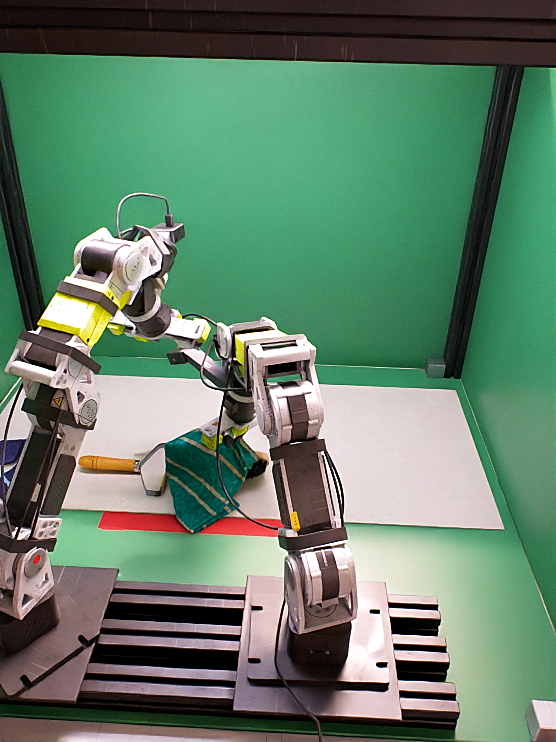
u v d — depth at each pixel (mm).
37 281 1444
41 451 805
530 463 1037
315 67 1195
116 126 1269
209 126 1261
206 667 859
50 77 1226
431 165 1281
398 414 1367
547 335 989
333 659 803
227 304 1467
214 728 793
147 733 785
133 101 1243
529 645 897
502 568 1015
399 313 1459
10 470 1181
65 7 380
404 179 1298
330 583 749
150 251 855
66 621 852
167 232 978
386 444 1277
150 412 1355
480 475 1202
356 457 1241
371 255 1388
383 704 772
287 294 1447
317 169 1295
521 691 839
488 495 1156
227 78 1213
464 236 1355
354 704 772
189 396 1410
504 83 1159
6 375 1395
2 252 1353
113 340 1533
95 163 1310
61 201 1356
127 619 917
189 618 909
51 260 1430
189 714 801
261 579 930
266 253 1397
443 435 1307
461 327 1436
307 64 1193
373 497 1145
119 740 778
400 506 1127
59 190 1344
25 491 799
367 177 1299
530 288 1070
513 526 1094
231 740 780
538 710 780
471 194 1308
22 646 815
